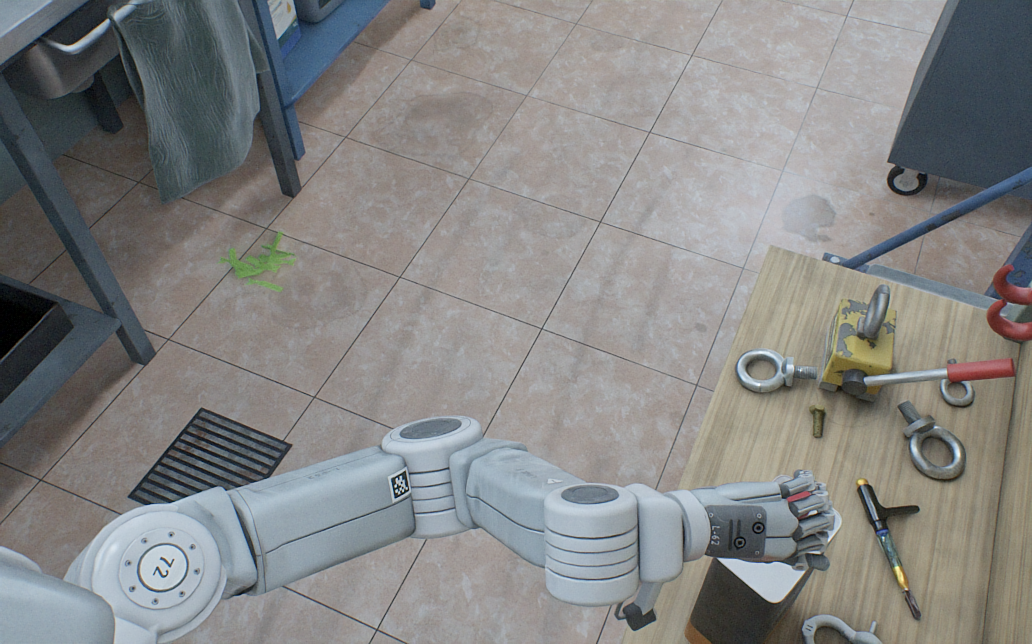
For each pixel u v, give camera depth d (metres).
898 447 1.067
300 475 0.678
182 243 2.399
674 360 2.195
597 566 0.538
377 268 2.359
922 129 2.330
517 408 2.103
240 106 1.985
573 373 2.166
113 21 1.619
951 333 1.171
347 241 2.415
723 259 2.399
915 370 1.134
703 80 2.859
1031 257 2.042
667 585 0.959
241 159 2.010
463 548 1.891
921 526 1.007
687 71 2.885
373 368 2.165
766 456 1.055
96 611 0.392
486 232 2.445
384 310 2.274
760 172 2.606
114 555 0.569
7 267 2.337
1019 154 2.279
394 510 0.681
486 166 2.604
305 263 2.365
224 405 2.096
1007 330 0.981
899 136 2.369
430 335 2.228
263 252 2.386
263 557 0.624
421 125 2.707
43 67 1.708
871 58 2.931
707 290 2.333
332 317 2.258
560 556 0.545
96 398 2.104
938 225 2.096
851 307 1.104
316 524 0.648
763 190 2.561
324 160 2.605
